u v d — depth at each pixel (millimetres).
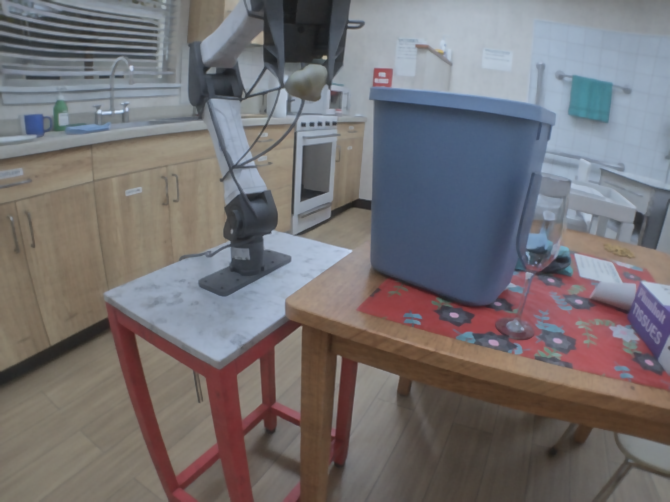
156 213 1702
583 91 2630
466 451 1159
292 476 1039
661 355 422
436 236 559
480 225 510
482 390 488
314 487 700
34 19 1357
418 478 1055
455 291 564
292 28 415
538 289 640
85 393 1209
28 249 1135
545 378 410
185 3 2088
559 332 506
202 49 635
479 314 548
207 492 938
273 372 1116
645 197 1462
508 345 474
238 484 575
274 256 784
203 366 500
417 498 983
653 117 2468
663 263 829
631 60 2416
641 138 2566
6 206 1029
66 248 1292
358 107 3615
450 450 1165
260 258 701
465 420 1300
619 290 564
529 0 2632
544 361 440
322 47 450
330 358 591
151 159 1600
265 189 672
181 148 1747
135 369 654
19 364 1202
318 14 406
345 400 979
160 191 1694
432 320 526
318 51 449
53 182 1182
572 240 941
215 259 772
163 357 1498
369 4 3236
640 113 2511
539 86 2787
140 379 669
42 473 867
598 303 597
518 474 1049
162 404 1246
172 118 2102
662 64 2320
